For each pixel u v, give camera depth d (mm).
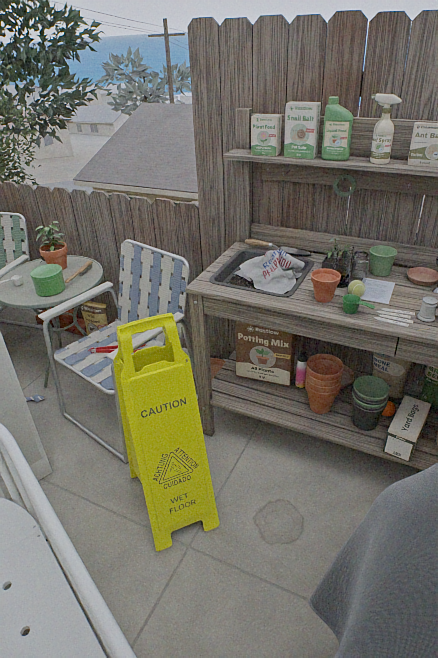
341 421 2054
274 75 1856
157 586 1709
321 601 1171
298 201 2089
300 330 1749
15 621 1175
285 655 1498
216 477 2119
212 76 1969
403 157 1743
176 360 1564
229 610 1626
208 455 2230
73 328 3154
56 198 2752
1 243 2882
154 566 1775
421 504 865
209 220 2355
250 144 1987
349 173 1866
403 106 1709
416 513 851
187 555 1807
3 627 1163
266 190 2132
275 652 1507
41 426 2441
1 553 1337
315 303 1724
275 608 1625
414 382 2306
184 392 1610
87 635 1142
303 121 1735
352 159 1767
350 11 1625
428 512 843
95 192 2594
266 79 1878
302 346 2505
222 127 2068
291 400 2198
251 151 1885
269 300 1757
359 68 1707
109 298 3005
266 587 1689
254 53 1846
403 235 1958
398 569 775
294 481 2081
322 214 2069
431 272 1865
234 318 1864
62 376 2791
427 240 1922
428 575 739
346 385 2211
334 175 1897
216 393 2248
